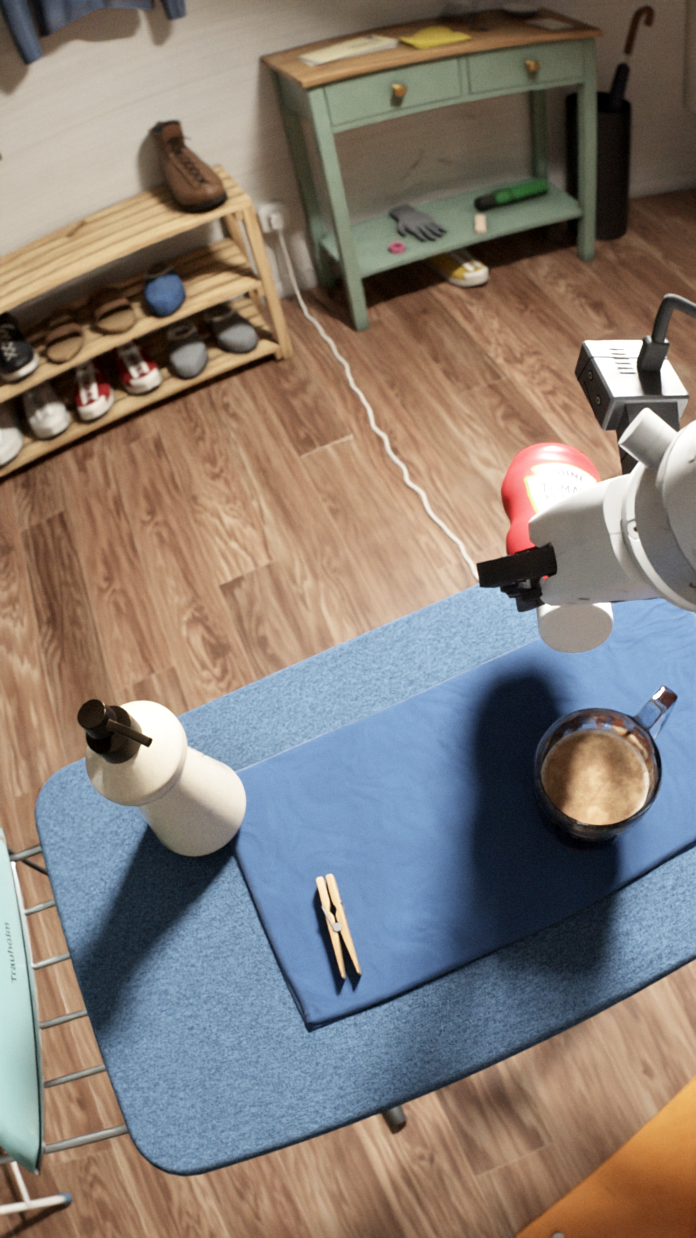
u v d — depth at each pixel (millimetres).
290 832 577
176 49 1496
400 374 2022
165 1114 490
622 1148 1109
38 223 1757
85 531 1925
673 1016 1214
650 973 491
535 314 2079
